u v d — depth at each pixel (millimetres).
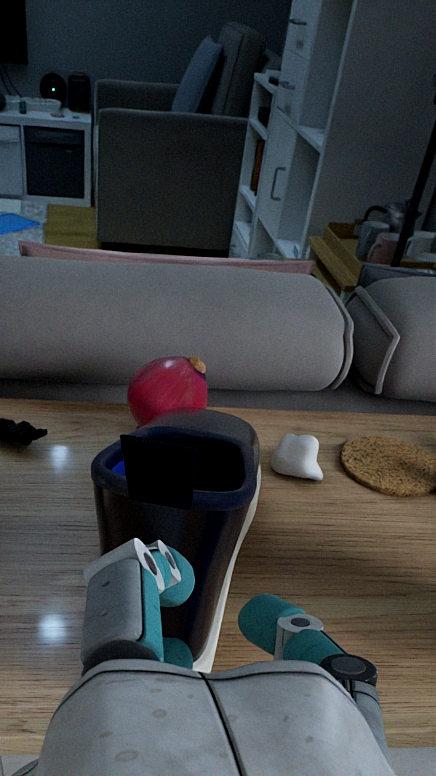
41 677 431
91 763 121
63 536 533
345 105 1938
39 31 3682
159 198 3195
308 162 2349
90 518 552
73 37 3710
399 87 1916
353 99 1929
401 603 510
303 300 697
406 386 721
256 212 2848
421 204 2140
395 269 982
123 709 128
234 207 3247
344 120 1964
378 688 448
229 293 682
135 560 183
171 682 133
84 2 3610
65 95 3833
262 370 694
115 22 3677
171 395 593
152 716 126
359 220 2079
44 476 589
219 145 3057
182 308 669
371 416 718
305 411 713
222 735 124
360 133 1990
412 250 1937
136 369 684
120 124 2978
